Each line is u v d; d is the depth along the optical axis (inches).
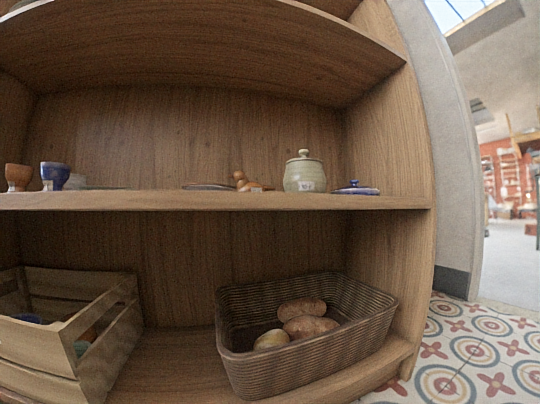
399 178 14.25
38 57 6.35
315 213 20.14
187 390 8.23
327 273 19.71
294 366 8.45
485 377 7.84
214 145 16.81
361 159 18.84
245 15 8.93
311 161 11.51
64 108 11.60
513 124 122.43
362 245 18.77
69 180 9.41
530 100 76.17
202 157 16.44
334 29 9.90
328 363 9.43
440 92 25.22
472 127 21.69
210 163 16.67
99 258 13.07
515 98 84.92
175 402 7.16
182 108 15.81
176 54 11.63
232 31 10.19
